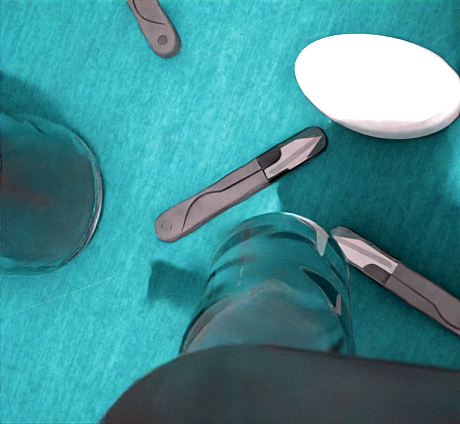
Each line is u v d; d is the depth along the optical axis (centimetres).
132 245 48.6
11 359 50.3
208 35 48.5
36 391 49.5
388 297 43.5
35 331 50.0
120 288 48.5
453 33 44.0
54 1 52.2
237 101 47.5
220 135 47.6
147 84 49.5
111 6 50.9
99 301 48.8
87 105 50.6
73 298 49.4
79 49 51.2
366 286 43.9
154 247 48.1
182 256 47.5
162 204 48.3
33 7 52.7
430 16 44.5
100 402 48.1
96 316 48.8
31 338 50.0
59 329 49.5
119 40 50.4
